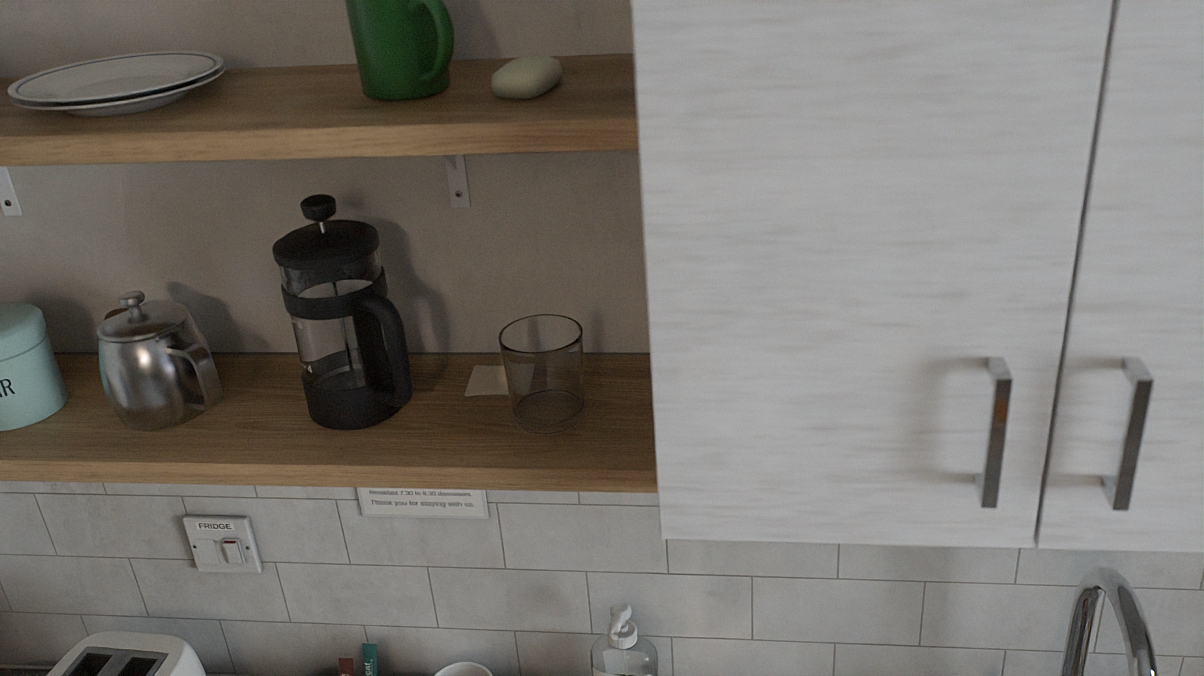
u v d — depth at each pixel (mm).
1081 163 695
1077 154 692
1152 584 1194
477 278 1127
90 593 1405
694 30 685
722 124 711
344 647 1394
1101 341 751
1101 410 776
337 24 1018
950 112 690
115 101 891
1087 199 707
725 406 813
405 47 863
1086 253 722
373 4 846
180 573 1368
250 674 1440
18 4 1047
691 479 848
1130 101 673
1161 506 807
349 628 1377
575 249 1097
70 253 1173
